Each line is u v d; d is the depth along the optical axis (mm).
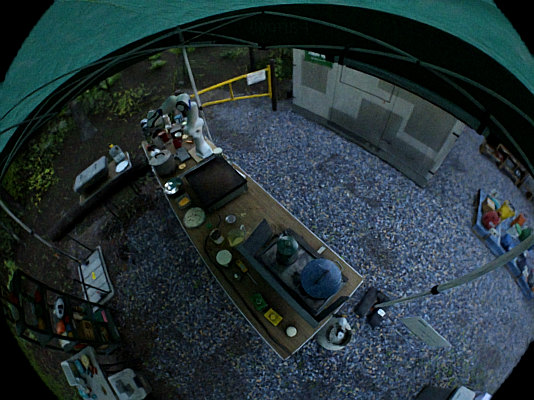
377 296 1625
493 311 1165
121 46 1096
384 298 1613
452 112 349
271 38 808
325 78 2736
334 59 544
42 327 496
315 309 1002
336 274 957
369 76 2147
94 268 1896
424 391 867
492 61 198
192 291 1825
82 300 1191
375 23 426
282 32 734
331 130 3425
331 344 1210
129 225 2349
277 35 768
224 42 1086
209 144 2093
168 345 1436
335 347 1208
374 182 2617
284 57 6513
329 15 518
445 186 2509
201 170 1688
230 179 1598
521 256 1301
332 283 926
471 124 316
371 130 2702
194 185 1581
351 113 2799
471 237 1908
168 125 2337
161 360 1334
